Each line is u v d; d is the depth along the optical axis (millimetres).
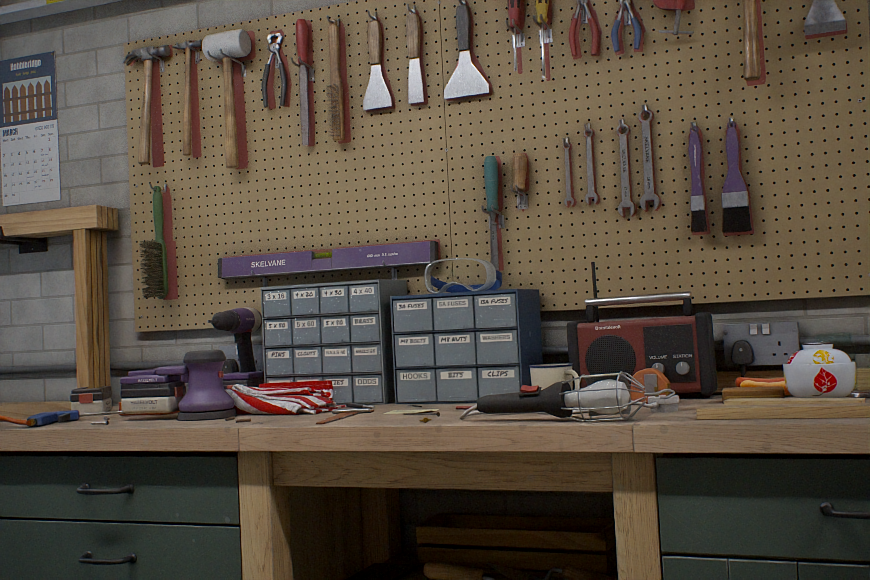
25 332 2929
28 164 2930
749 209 2151
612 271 2260
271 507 1931
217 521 1976
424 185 2436
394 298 2289
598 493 2291
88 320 2699
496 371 2190
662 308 2243
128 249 2795
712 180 2181
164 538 2022
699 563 1630
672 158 2214
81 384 2695
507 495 2372
